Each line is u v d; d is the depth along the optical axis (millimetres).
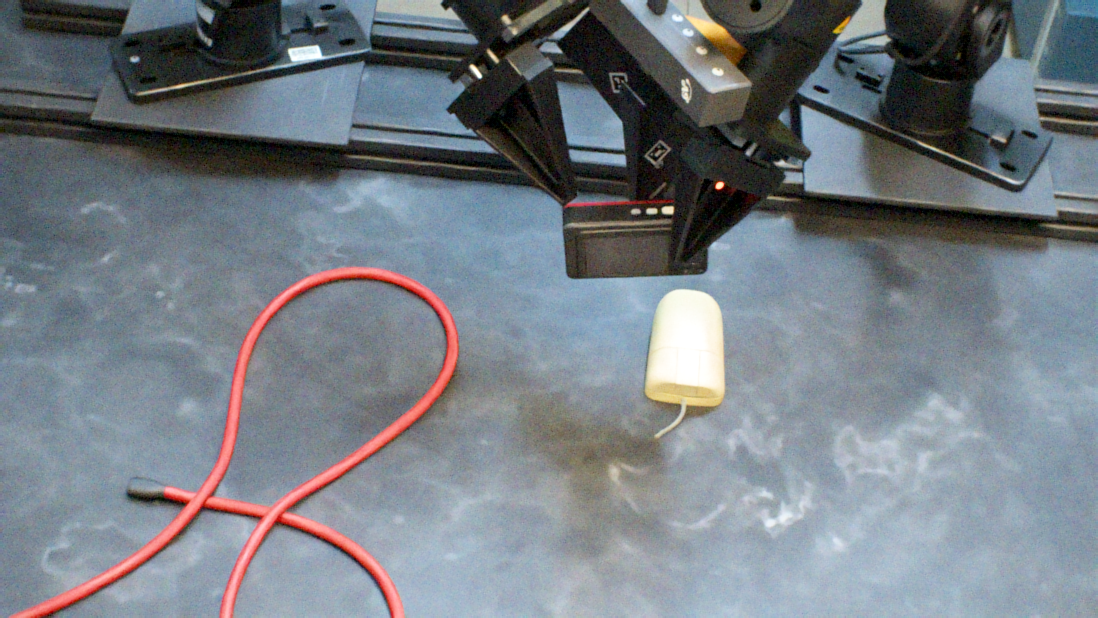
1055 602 1221
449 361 1314
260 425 1270
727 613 1194
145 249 1377
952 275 1428
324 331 1335
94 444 1247
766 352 1356
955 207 1430
